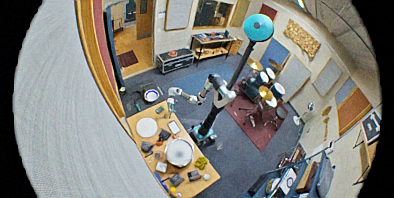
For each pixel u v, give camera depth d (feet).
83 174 0.171
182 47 10.999
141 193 0.573
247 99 10.748
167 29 8.171
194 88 10.289
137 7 9.786
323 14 2.659
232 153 7.699
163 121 4.999
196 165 4.135
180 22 8.300
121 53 11.564
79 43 0.393
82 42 0.433
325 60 5.962
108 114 0.866
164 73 10.329
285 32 8.588
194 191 3.624
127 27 15.978
